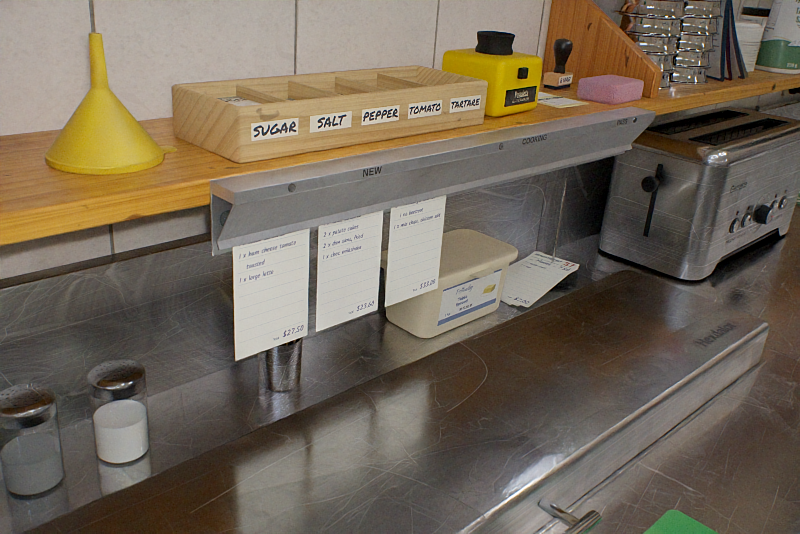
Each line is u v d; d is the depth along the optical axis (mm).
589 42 1052
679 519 641
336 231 665
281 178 577
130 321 728
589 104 939
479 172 756
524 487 597
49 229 490
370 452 624
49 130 655
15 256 675
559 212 1089
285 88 725
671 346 830
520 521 599
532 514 610
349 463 609
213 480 579
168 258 734
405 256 741
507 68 807
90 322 699
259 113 596
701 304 937
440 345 912
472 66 824
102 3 655
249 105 591
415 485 590
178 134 657
